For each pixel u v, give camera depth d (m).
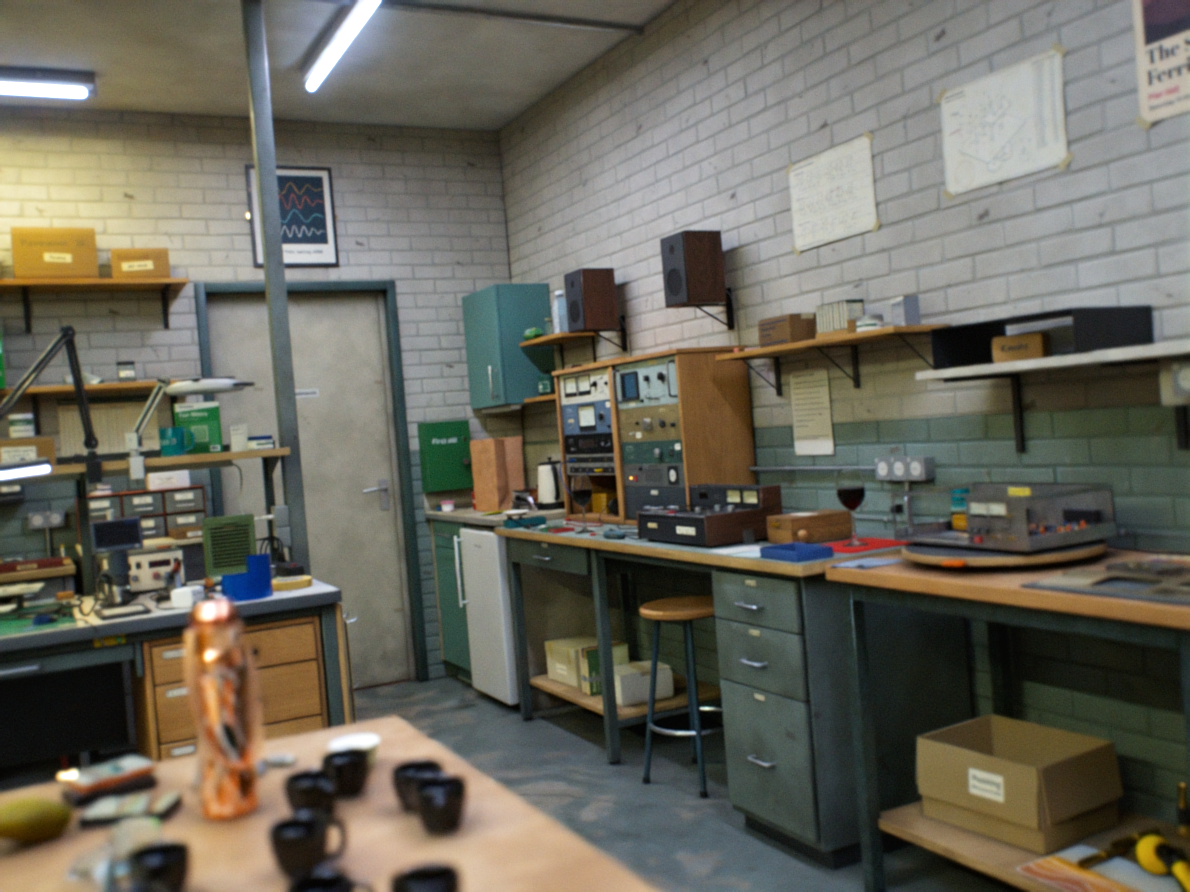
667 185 4.537
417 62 4.815
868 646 3.058
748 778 3.240
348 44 4.531
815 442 3.813
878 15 3.382
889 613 3.096
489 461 5.345
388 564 5.781
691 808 3.568
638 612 5.051
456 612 5.549
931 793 2.787
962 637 3.220
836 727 3.001
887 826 2.799
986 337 2.984
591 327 4.788
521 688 4.804
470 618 5.298
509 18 4.326
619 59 4.802
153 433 5.188
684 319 4.503
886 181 3.409
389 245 5.732
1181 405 2.583
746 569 3.194
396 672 5.788
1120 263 2.713
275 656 3.100
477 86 5.214
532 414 5.938
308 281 5.541
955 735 2.899
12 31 4.116
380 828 1.319
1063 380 2.893
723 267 4.096
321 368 5.643
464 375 5.908
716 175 4.226
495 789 1.428
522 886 1.117
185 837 1.343
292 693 3.119
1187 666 1.993
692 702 3.706
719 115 4.170
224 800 1.385
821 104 3.654
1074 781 2.573
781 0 3.790
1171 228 2.587
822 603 2.989
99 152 5.112
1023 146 2.936
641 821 3.488
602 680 4.095
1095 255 2.775
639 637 5.064
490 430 5.971
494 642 5.040
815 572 2.930
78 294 5.059
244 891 1.162
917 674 3.138
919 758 2.821
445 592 5.675
